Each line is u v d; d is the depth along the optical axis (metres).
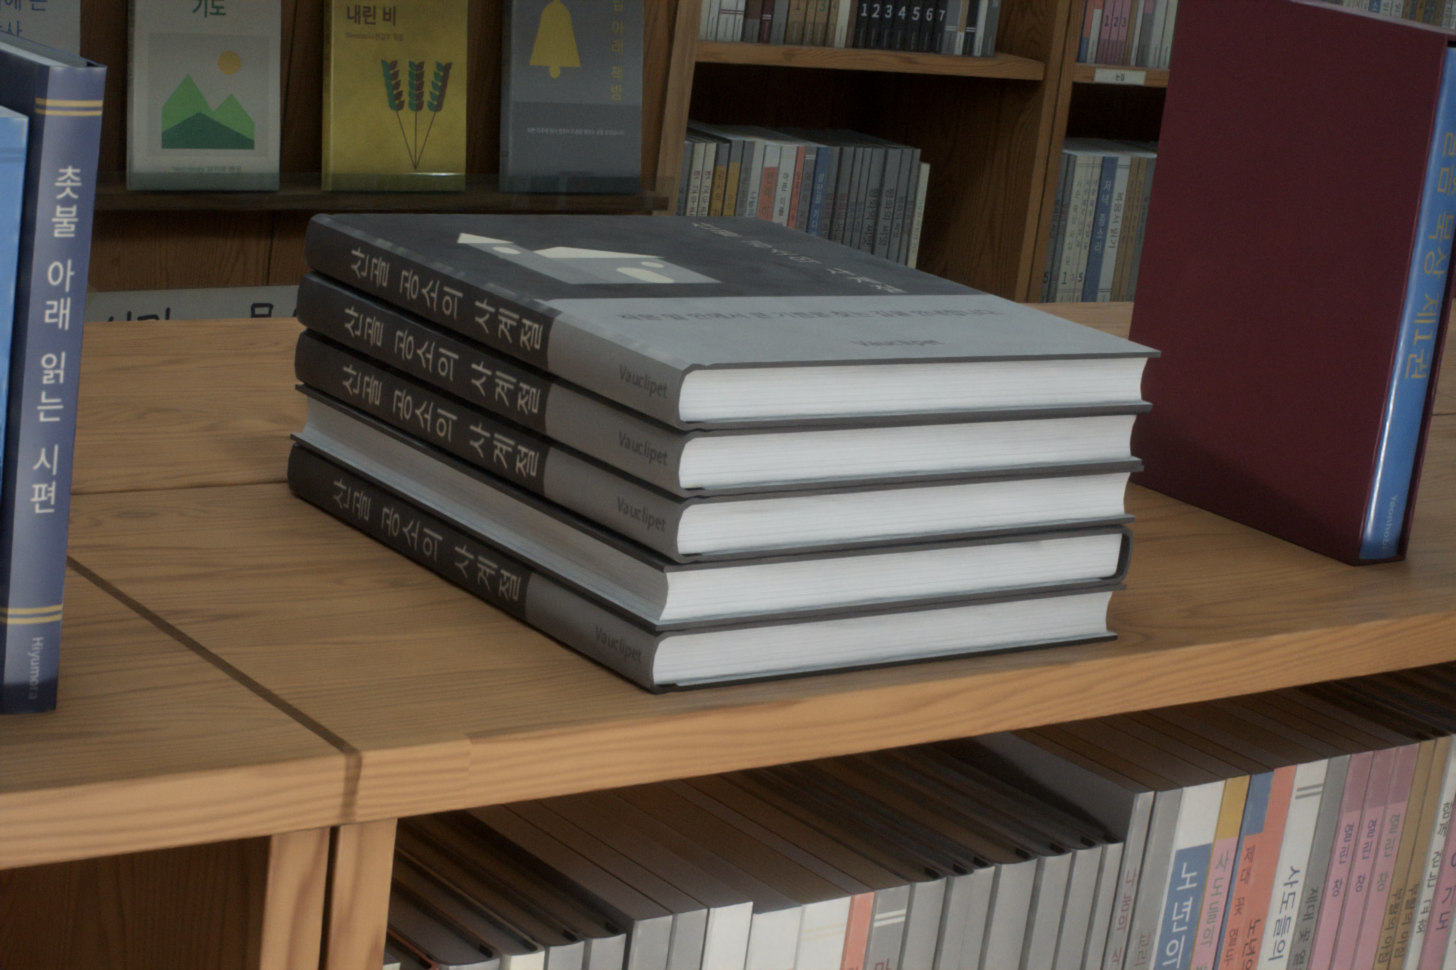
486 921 1.004
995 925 1.121
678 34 2.517
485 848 1.069
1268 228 1.278
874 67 3.313
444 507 1.055
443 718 0.909
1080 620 1.081
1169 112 1.321
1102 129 4.021
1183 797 1.170
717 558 0.959
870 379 0.983
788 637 0.993
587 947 0.996
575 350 0.973
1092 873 1.148
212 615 0.978
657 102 2.528
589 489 0.980
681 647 0.965
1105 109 4.014
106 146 2.210
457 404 1.042
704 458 0.948
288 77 2.296
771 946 1.044
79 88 0.816
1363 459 1.242
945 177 3.630
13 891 1.016
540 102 2.407
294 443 1.138
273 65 2.248
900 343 1.010
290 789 0.856
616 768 0.933
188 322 1.426
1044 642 1.069
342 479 1.107
